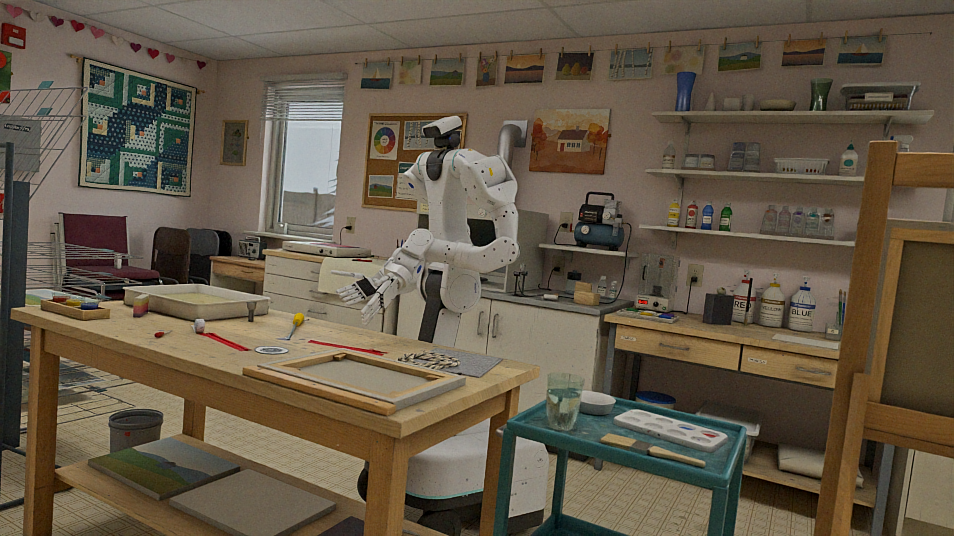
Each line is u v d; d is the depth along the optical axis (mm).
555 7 3222
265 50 4717
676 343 2821
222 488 1962
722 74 3296
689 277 3395
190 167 5088
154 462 2104
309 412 1377
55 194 4238
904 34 2905
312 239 4594
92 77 4336
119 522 2143
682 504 2733
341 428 1333
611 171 3599
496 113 3954
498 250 1966
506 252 1962
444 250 2016
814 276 3106
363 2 3430
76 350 1824
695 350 2781
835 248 3059
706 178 3308
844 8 2882
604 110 3591
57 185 4242
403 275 1956
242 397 1482
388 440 1259
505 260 1964
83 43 4279
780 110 3005
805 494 2981
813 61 3070
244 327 1950
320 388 1306
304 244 3956
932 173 1079
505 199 1975
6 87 3896
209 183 5294
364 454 1303
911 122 2850
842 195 3040
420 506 2048
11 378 2141
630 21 3327
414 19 3635
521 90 3866
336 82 4593
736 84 3263
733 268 3289
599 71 3621
